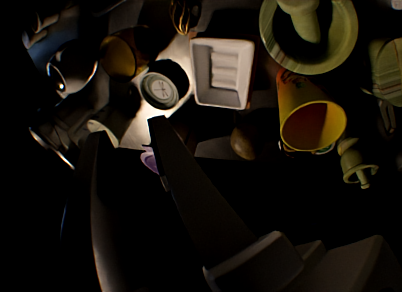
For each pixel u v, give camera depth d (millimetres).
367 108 225
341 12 74
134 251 1735
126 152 1476
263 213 2447
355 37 82
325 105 175
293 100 140
